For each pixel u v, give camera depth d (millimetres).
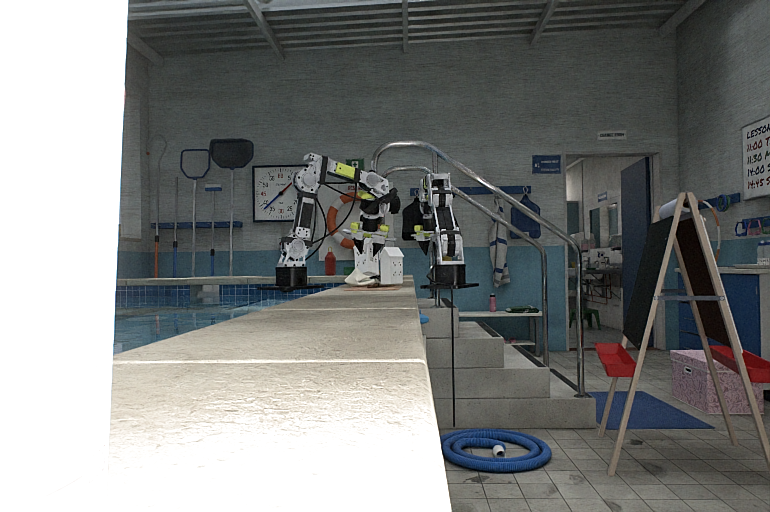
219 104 6053
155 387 372
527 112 5886
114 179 146
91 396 137
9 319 113
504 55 5903
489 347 3141
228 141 5748
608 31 5851
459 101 5923
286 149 6012
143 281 4115
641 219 6204
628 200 6669
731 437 2796
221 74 6055
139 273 5830
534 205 5874
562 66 5871
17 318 114
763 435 2261
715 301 2466
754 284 3667
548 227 3156
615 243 7611
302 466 221
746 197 4620
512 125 5893
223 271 6036
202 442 253
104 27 137
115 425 283
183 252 6060
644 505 2130
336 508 182
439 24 5555
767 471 2452
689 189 5591
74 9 125
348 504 185
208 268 6044
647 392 3954
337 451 238
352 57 5985
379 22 5412
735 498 2180
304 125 6005
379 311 954
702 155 5333
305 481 206
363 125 5972
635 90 5831
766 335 3636
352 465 221
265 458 231
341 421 284
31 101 116
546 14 5170
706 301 2624
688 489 2272
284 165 5934
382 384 370
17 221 114
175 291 4122
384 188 2042
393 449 240
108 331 147
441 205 1982
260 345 565
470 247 5904
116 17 144
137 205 5883
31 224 116
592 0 5129
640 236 6248
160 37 5554
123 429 276
